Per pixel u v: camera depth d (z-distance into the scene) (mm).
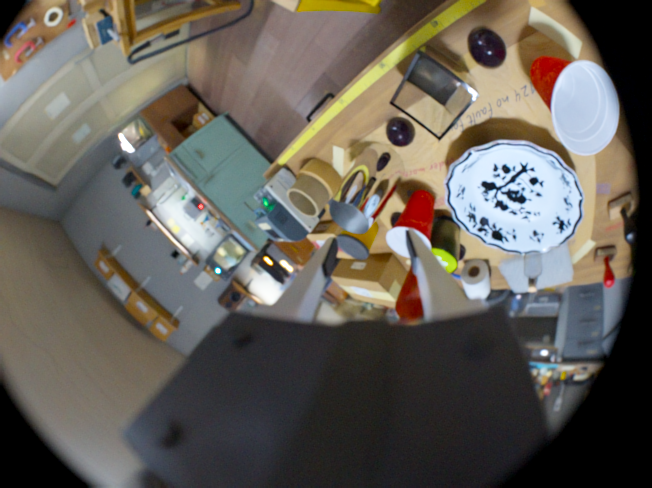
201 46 1387
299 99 1358
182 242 2054
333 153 408
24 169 547
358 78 253
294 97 1369
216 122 1888
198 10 727
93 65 713
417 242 90
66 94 648
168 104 1796
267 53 1161
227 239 1948
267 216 502
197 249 2122
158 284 1838
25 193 630
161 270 1885
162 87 1718
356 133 336
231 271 1910
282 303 73
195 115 2000
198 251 2119
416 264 81
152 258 1859
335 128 356
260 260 2038
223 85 1695
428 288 59
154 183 1988
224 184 1847
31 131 485
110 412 408
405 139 256
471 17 92
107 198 1676
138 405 640
